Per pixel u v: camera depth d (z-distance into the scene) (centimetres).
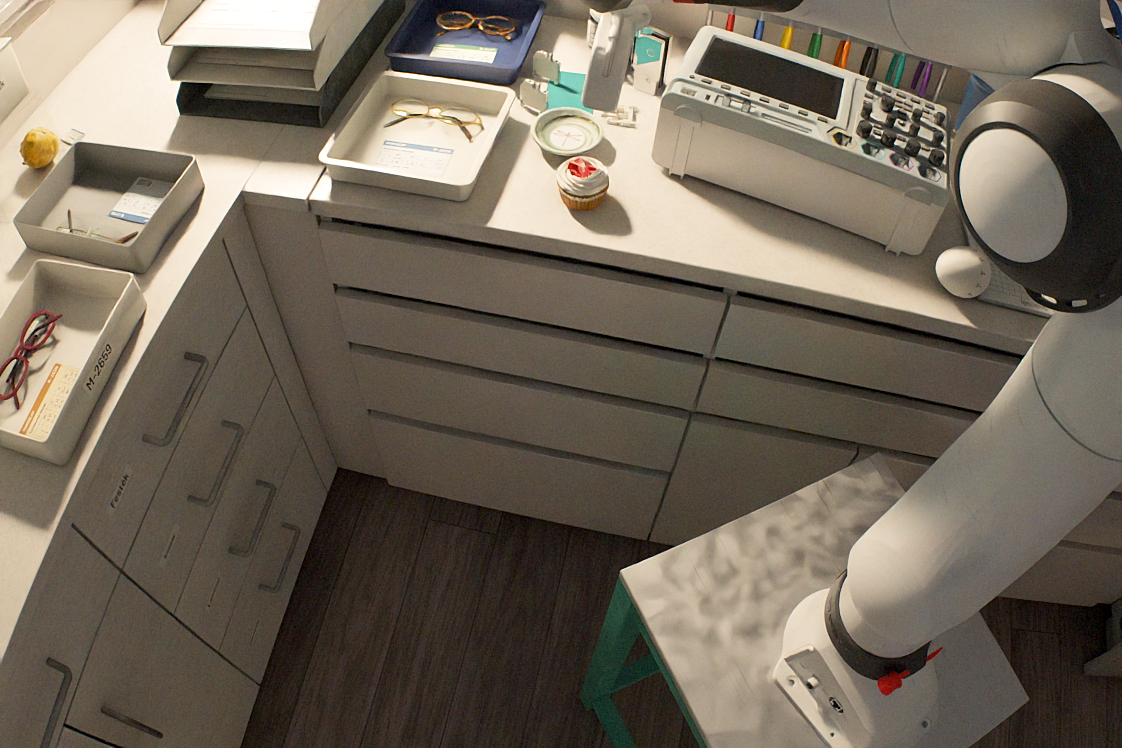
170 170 99.6
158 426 93.3
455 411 134.8
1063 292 34.6
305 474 148.8
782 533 93.3
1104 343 36.4
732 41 103.6
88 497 79.4
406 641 155.3
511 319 125.9
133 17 129.1
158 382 91.7
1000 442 46.5
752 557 91.4
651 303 102.4
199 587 110.2
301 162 103.7
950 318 92.5
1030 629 157.6
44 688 71.9
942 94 120.5
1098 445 39.1
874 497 96.3
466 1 124.0
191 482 104.2
